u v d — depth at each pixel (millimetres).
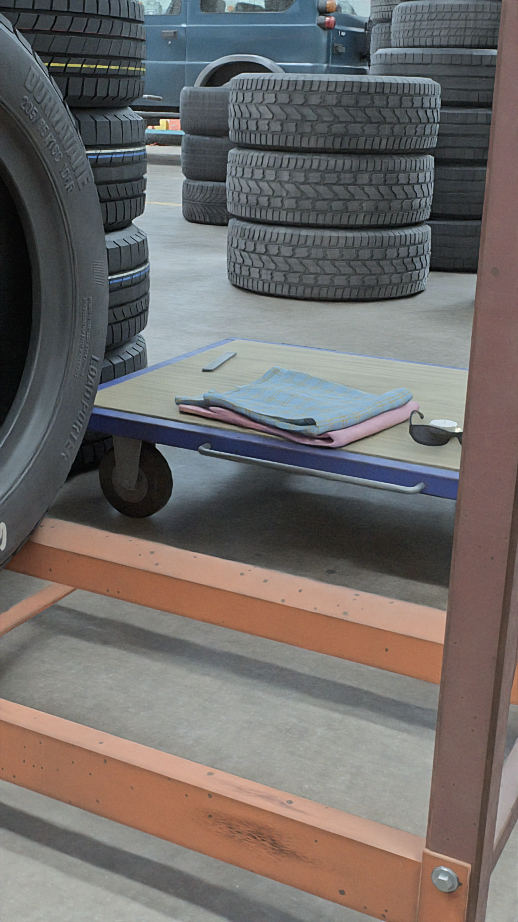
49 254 1280
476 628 697
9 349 1445
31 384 1289
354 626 1146
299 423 1526
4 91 1137
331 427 1518
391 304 3606
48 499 1305
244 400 1659
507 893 944
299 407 1621
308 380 1760
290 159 3501
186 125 5568
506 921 912
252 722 1190
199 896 930
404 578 1556
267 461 1499
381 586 1529
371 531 1721
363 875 793
